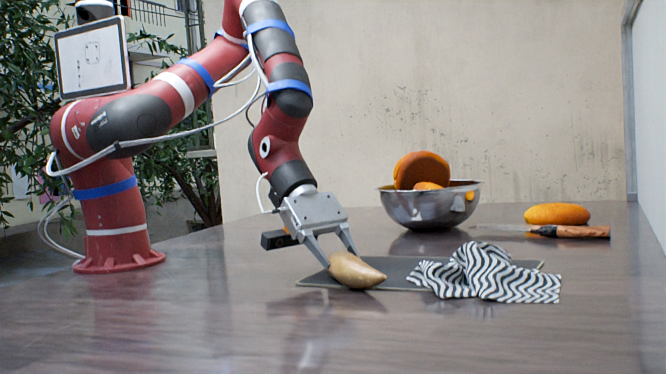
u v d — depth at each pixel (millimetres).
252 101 1236
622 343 741
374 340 817
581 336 775
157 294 1167
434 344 785
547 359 708
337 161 2785
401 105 2650
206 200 9952
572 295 958
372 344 802
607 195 2388
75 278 1376
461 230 1640
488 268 1031
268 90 1190
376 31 2658
